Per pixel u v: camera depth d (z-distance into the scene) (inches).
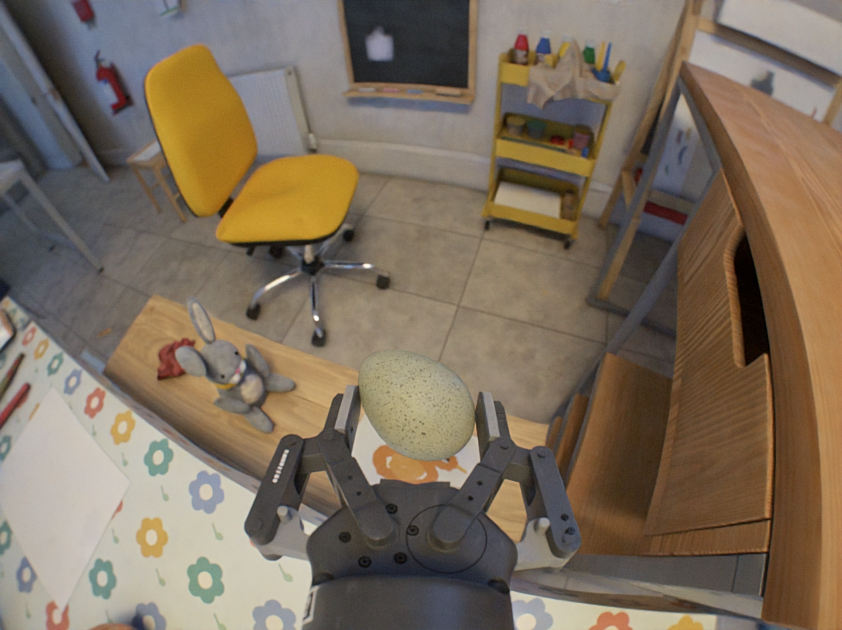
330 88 61.59
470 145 64.36
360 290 56.82
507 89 52.33
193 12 49.56
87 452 12.92
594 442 23.67
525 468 6.23
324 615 3.06
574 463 23.29
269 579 10.54
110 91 65.66
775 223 8.02
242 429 26.05
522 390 46.16
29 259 73.03
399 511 5.15
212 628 9.06
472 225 64.86
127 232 72.87
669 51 29.46
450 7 42.51
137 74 65.54
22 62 71.84
